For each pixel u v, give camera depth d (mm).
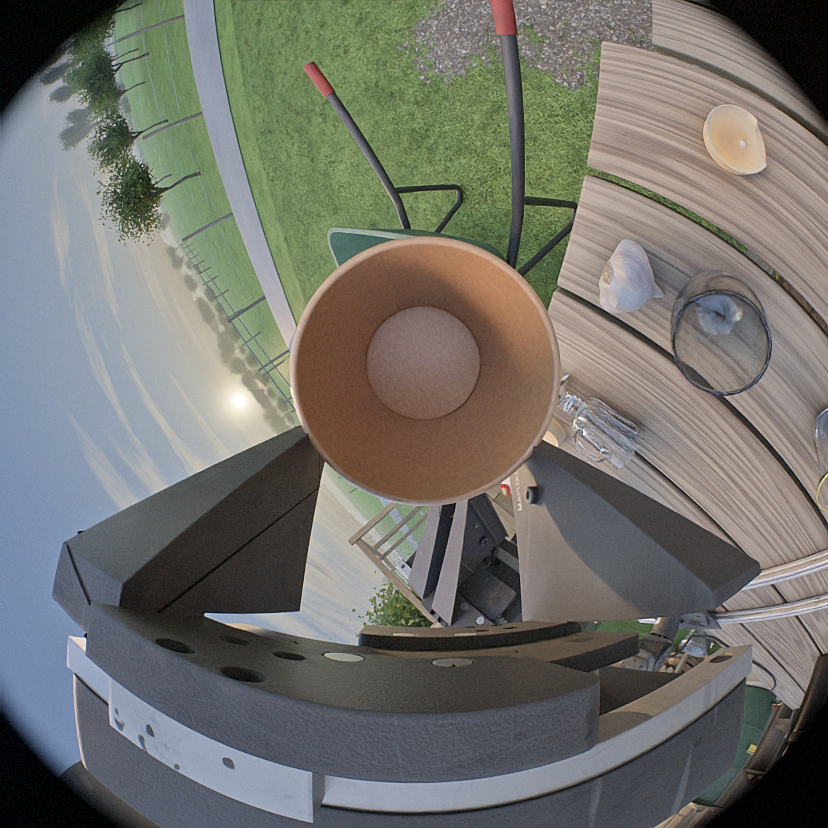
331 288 82
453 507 160
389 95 748
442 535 161
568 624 52
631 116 98
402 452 127
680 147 88
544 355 88
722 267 123
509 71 230
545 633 52
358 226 1570
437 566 168
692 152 83
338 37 537
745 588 183
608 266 185
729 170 65
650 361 236
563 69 340
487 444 114
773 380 120
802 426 98
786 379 106
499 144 692
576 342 303
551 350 83
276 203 2098
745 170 51
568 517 63
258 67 858
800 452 104
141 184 3746
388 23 416
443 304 144
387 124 885
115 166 3004
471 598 161
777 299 89
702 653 891
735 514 202
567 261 247
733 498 201
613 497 51
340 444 104
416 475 111
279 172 1709
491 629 61
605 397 313
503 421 115
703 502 246
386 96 759
